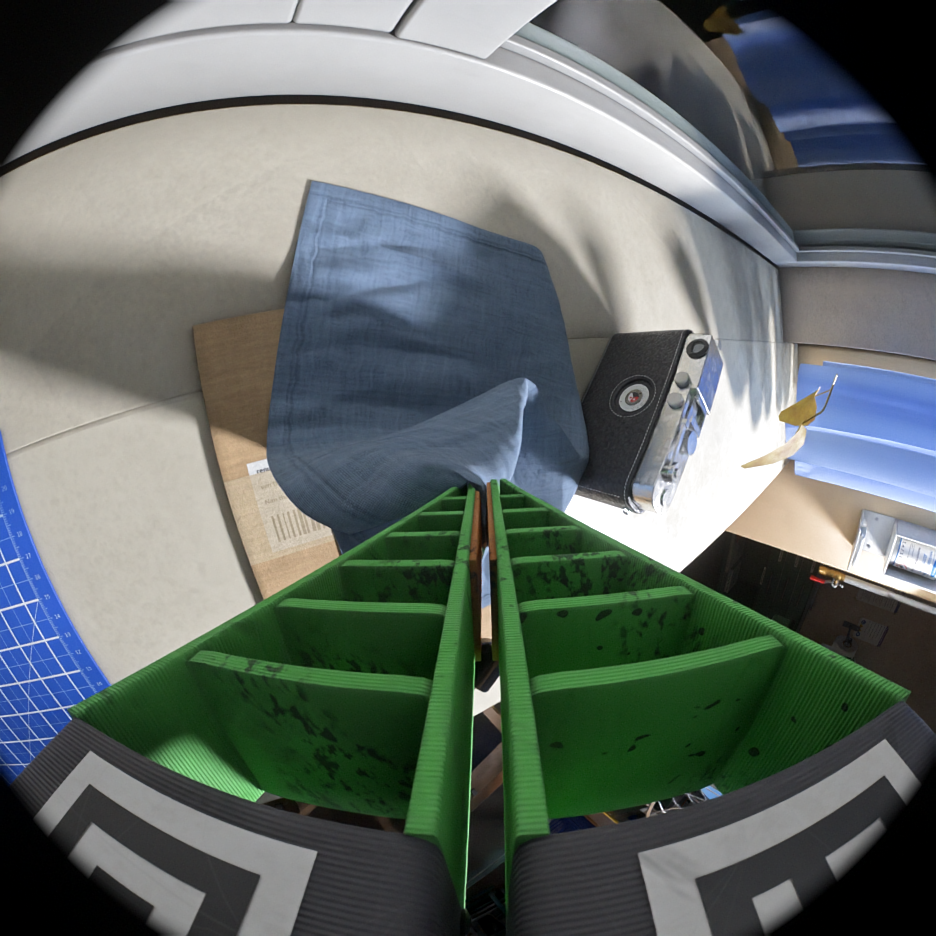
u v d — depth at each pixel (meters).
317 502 0.096
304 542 0.192
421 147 0.178
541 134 0.211
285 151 0.141
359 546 0.053
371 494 0.094
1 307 0.078
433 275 0.199
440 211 0.195
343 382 0.186
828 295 0.482
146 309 0.129
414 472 0.092
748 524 0.952
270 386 0.168
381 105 0.188
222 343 0.151
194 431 0.156
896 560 0.487
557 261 0.248
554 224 0.240
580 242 0.256
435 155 0.184
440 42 0.109
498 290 0.221
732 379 0.451
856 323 0.447
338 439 0.176
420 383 0.207
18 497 0.103
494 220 0.215
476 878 0.881
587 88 0.164
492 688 0.307
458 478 0.089
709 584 2.718
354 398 0.190
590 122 0.189
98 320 0.116
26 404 0.100
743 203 0.311
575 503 0.307
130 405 0.135
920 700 1.091
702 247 0.358
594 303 0.275
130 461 0.140
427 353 0.206
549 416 0.213
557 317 0.239
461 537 0.055
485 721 1.220
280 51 0.090
